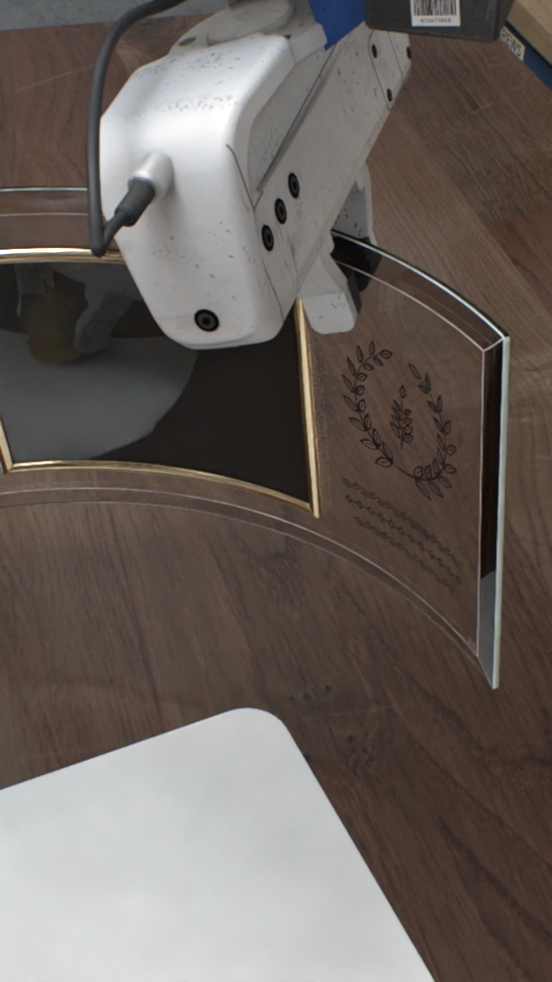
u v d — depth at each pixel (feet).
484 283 3.061
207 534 2.420
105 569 2.348
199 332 1.372
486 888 1.893
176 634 2.238
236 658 2.201
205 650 2.213
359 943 1.820
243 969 1.787
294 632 2.247
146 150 1.288
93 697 2.133
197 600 2.297
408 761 2.054
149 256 1.334
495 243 3.193
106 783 2.005
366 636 2.244
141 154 1.291
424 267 3.106
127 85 1.394
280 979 1.778
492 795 2.011
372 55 1.652
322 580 2.340
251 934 1.826
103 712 2.111
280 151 1.418
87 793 1.991
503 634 2.255
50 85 3.771
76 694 2.137
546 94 3.802
